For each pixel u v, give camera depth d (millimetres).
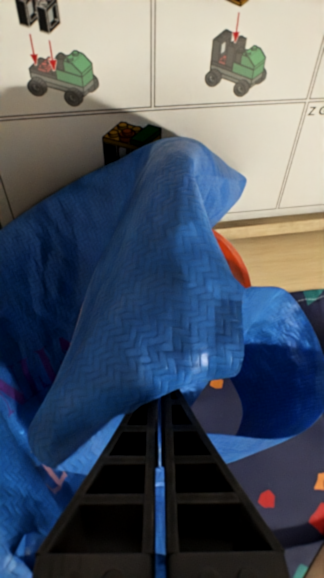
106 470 119
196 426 133
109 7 201
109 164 258
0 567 146
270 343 241
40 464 197
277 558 90
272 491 293
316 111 264
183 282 135
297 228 331
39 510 172
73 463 145
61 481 204
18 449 187
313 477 298
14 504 162
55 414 130
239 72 237
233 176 262
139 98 238
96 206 255
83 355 135
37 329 240
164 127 255
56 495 190
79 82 226
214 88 242
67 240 258
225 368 133
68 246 258
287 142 279
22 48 208
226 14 212
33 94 226
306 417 214
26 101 228
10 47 206
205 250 140
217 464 117
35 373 227
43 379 231
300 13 218
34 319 240
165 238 142
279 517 290
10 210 281
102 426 151
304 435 305
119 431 131
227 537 112
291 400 233
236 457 188
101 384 129
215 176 217
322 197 322
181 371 128
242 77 239
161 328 130
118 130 251
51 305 251
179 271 137
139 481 122
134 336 131
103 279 159
